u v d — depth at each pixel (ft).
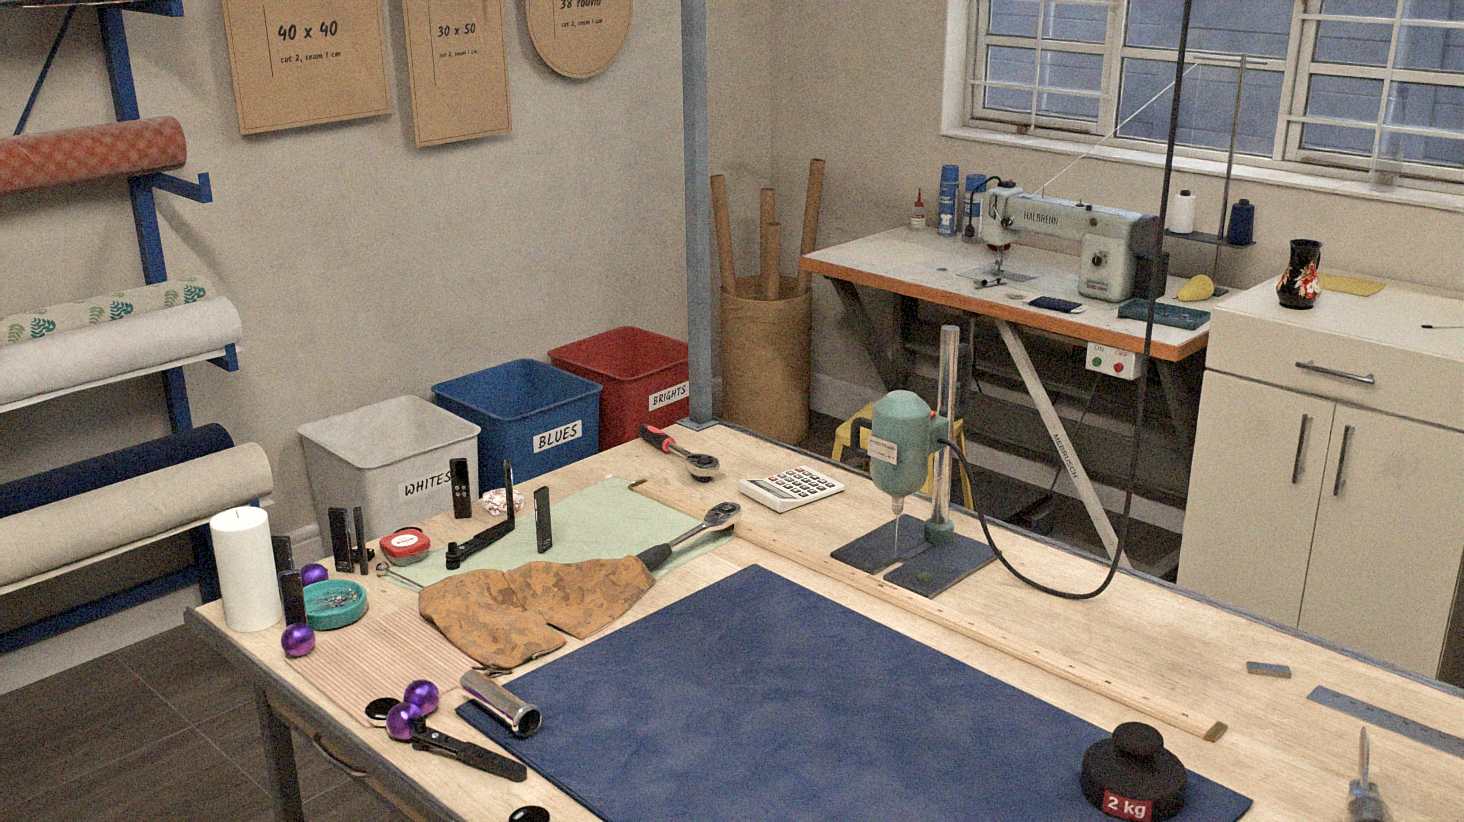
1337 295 10.510
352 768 5.385
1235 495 10.563
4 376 8.941
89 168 9.489
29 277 9.985
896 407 5.956
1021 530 6.670
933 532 6.487
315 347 11.840
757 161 15.279
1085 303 11.456
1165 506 12.936
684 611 5.959
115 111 10.056
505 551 6.551
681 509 6.921
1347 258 11.139
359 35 11.134
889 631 5.784
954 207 13.484
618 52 13.139
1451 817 4.659
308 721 5.343
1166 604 6.018
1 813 9.241
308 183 11.393
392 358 12.443
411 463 11.171
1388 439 9.600
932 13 13.344
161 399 10.954
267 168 11.097
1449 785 4.820
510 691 5.392
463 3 11.761
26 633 10.503
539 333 13.628
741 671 5.508
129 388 10.740
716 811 4.690
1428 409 9.348
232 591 5.809
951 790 4.783
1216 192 11.779
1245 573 10.687
